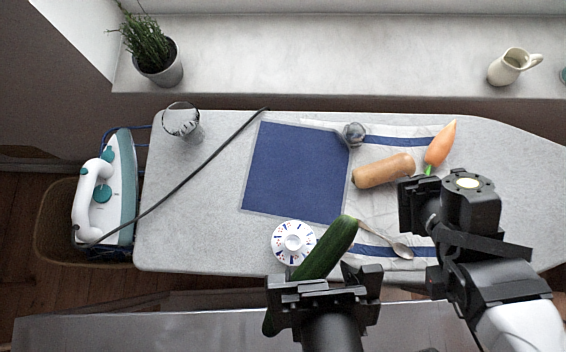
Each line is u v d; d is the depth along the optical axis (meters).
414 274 0.697
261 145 0.793
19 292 1.596
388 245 0.715
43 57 0.741
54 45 0.697
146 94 0.838
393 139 0.779
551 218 0.711
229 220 0.750
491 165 0.750
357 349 0.309
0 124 1.152
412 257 0.701
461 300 0.380
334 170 0.766
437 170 0.753
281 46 0.840
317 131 0.793
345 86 0.800
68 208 1.593
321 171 0.767
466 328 0.630
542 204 0.720
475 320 0.366
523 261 0.371
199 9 0.865
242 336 0.649
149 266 0.733
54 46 0.700
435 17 0.838
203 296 1.403
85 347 0.659
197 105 0.943
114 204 0.729
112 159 0.748
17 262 1.637
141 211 0.768
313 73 0.814
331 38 0.838
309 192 0.755
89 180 0.670
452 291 0.397
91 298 1.570
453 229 0.408
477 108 0.880
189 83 0.827
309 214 0.742
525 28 0.815
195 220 0.755
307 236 0.659
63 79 0.833
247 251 0.730
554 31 0.809
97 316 0.674
